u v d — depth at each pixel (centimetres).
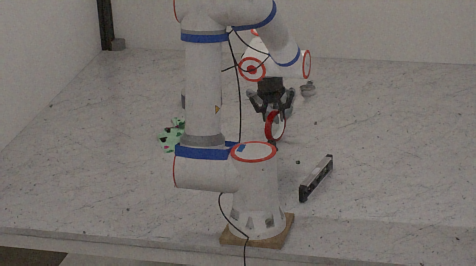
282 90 348.7
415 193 323.5
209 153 299.8
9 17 361.9
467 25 397.4
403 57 408.4
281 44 308.9
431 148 347.6
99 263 407.1
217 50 297.5
